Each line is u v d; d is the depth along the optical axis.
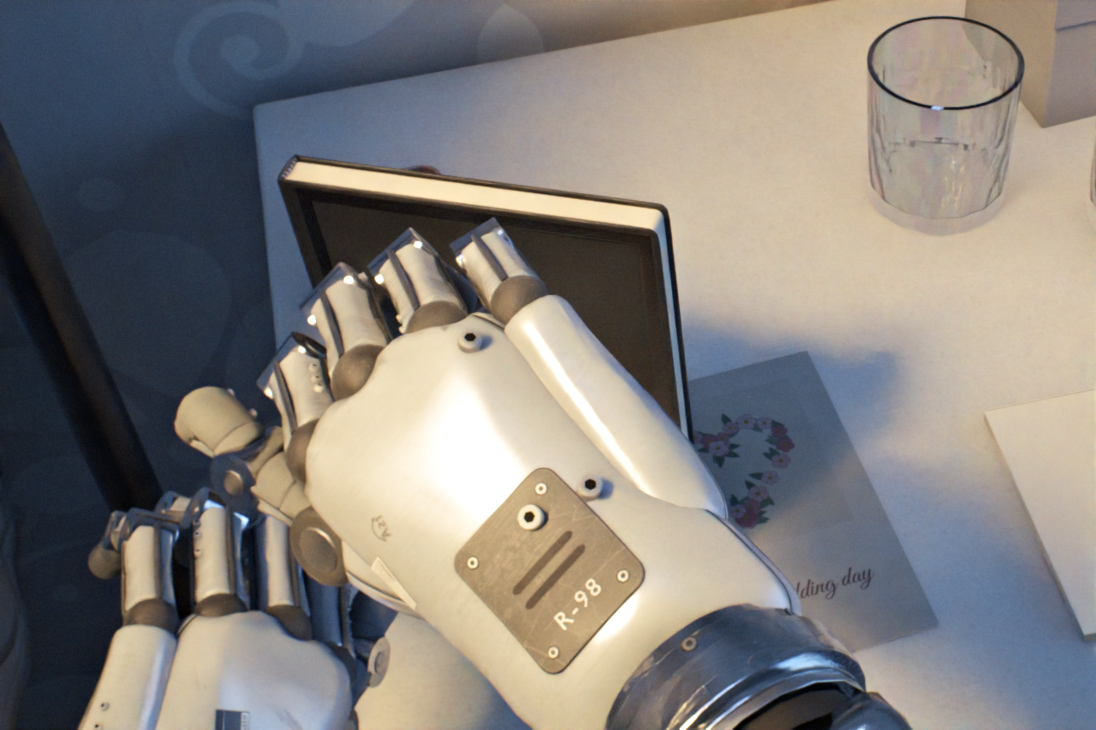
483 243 0.448
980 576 0.714
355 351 0.415
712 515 0.393
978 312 0.834
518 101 0.965
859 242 0.874
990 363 0.808
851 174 0.915
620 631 0.374
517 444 0.394
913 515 0.738
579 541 0.383
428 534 0.393
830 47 1.005
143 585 0.512
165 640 0.497
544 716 0.379
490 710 0.665
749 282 0.851
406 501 0.396
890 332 0.824
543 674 0.377
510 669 0.383
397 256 0.461
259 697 0.505
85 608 1.245
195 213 1.031
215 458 0.441
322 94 0.970
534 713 0.381
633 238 0.572
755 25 1.023
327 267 0.620
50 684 1.291
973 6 0.998
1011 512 0.740
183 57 0.954
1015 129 0.945
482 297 0.439
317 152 0.930
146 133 0.981
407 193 0.588
